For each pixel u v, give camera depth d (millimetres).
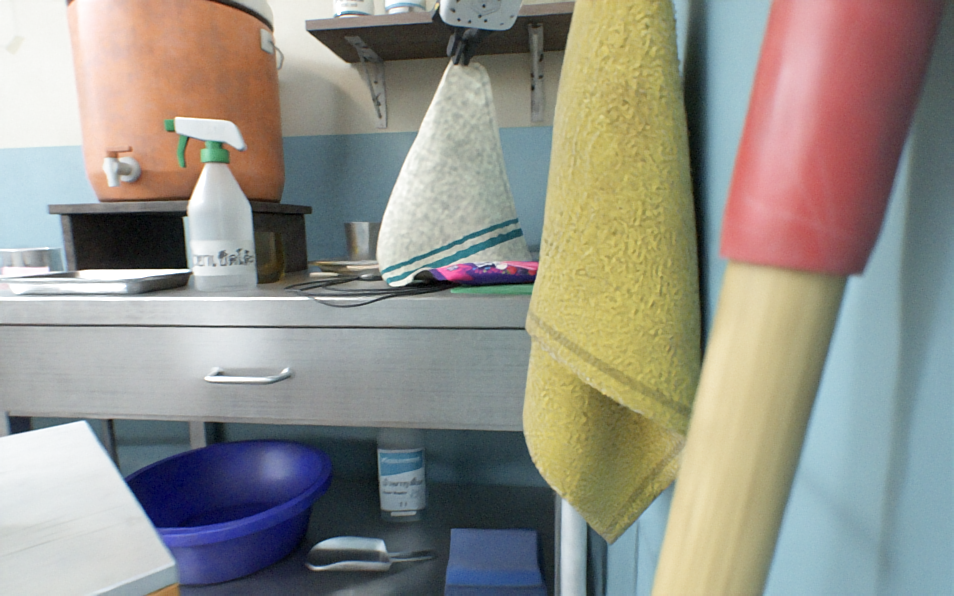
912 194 120
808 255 103
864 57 96
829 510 156
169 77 840
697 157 293
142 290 752
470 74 791
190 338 725
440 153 787
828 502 156
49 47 1221
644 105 260
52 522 411
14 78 1243
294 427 1288
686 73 316
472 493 1188
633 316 261
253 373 721
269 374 719
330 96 1158
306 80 1159
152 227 1084
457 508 1126
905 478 123
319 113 1166
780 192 104
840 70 98
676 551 124
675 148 262
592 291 271
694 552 120
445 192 792
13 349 763
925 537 116
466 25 710
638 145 261
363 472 1283
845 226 101
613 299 265
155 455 1348
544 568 872
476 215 807
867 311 137
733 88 236
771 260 106
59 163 1261
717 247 258
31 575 347
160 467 1073
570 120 285
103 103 845
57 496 451
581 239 275
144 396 748
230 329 716
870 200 101
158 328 729
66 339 749
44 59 1227
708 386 120
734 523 115
